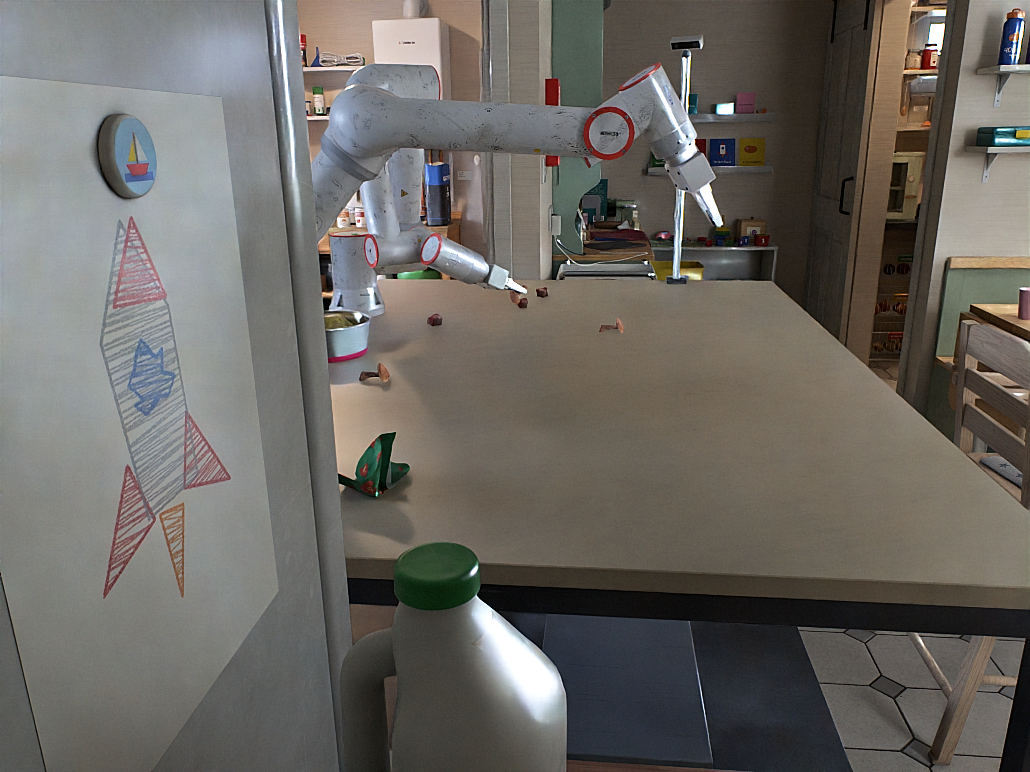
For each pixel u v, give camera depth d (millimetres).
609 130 1234
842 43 4348
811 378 1527
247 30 453
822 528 950
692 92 4817
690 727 1219
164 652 375
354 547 924
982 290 3235
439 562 382
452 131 1244
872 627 867
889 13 3864
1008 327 2664
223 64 425
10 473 275
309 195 554
